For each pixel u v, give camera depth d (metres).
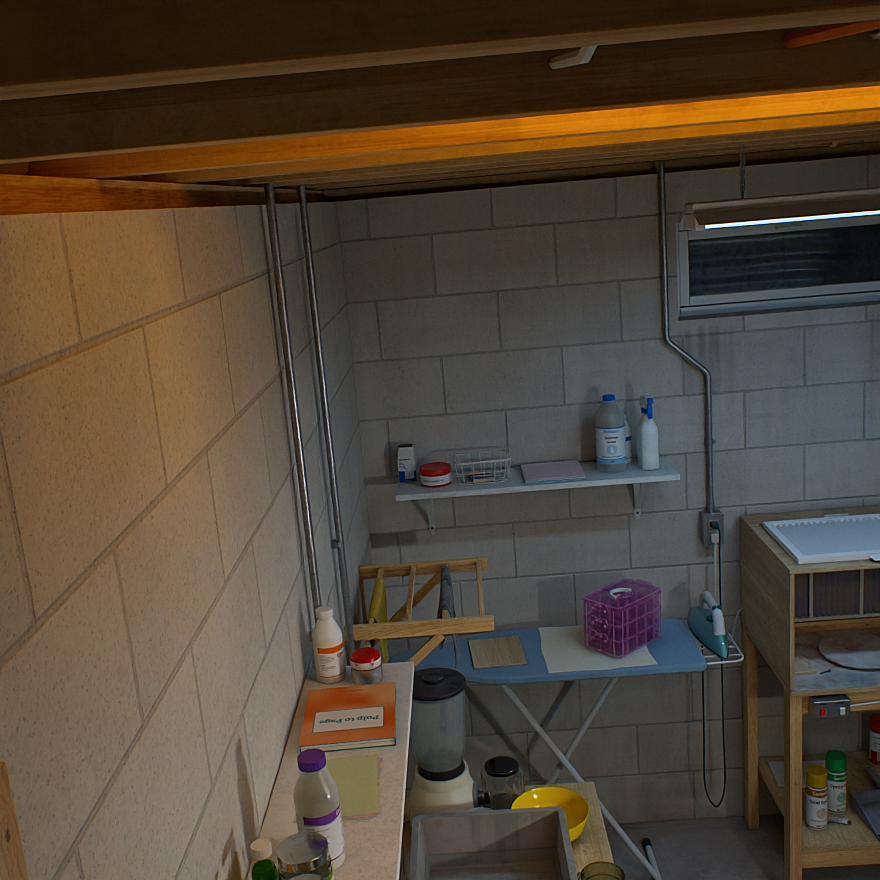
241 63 0.401
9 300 0.834
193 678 1.276
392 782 1.671
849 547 3.106
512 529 3.569
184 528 1.287
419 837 2.219
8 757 0.771
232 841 1.403
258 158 1.194
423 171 2.371
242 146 1.191
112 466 1.045
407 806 2.571
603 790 3.801
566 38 0.401
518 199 3.306
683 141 1.956
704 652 3.664
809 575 3.442
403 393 3.463
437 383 3.453
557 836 2.255
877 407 3.442
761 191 3.285
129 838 1.012
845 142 3.113
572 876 2.029
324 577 2.431
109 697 0.987
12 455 0.817
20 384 0.842
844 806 3.364
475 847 2.269
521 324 3.400
